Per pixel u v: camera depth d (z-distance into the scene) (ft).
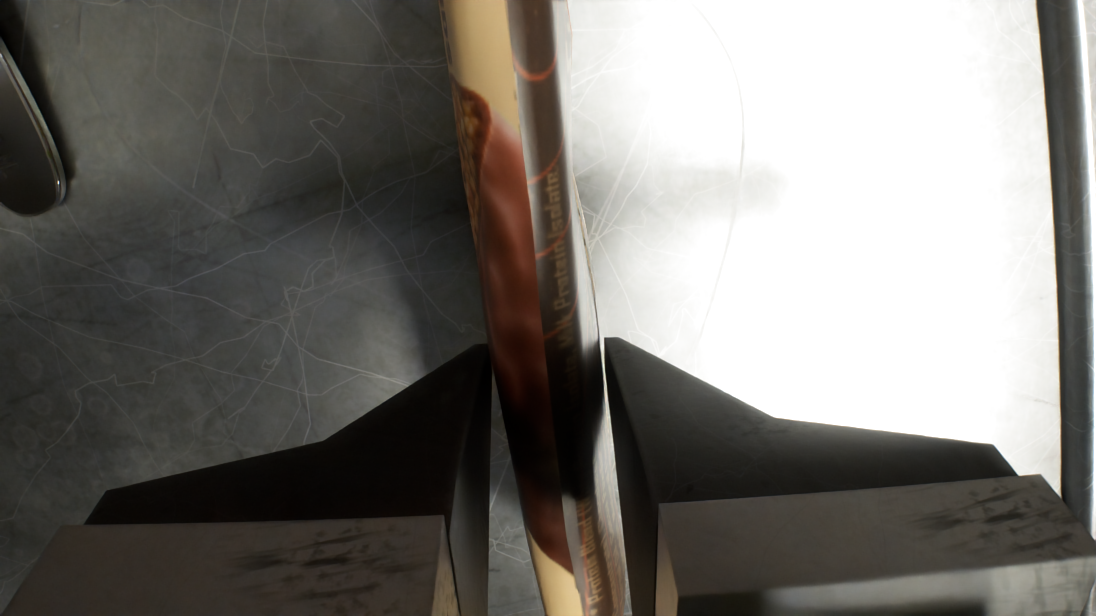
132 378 0.548
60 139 0.482
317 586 0.209
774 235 0.529
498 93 0.293
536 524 0.376
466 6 0.282
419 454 0.283
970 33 0.483
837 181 0.517
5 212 0.498
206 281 0.524
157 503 0.253
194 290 0.526
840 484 0.250
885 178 0.517
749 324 0.553
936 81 0.494
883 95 0.496
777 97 0.494
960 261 0.542
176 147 0.489
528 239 0.317
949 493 0.232
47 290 0.520
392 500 0.252
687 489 0.252
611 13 0.471
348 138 0.492
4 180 0.477
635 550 0.309
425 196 0.509
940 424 0.592
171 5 0.456
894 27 0.480
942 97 0.498
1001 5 0.477
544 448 0.355
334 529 0.229
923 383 0.578
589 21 0.472
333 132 0.490
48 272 0.516
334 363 0.551
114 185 0.496
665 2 0.470
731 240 0.529
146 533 0.228
